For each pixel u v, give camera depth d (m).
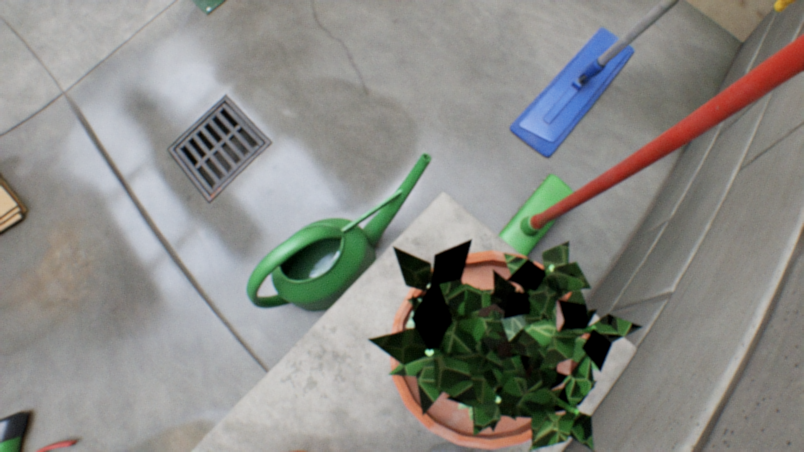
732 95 0.319
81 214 0.916
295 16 1.165
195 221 0.924
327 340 0.432
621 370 0.423
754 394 0.217
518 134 1.018
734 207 0.462
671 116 1.063
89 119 1.026
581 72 1.069
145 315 0.830
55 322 0.812
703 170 0.725
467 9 1.182
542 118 1.029
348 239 0.761
